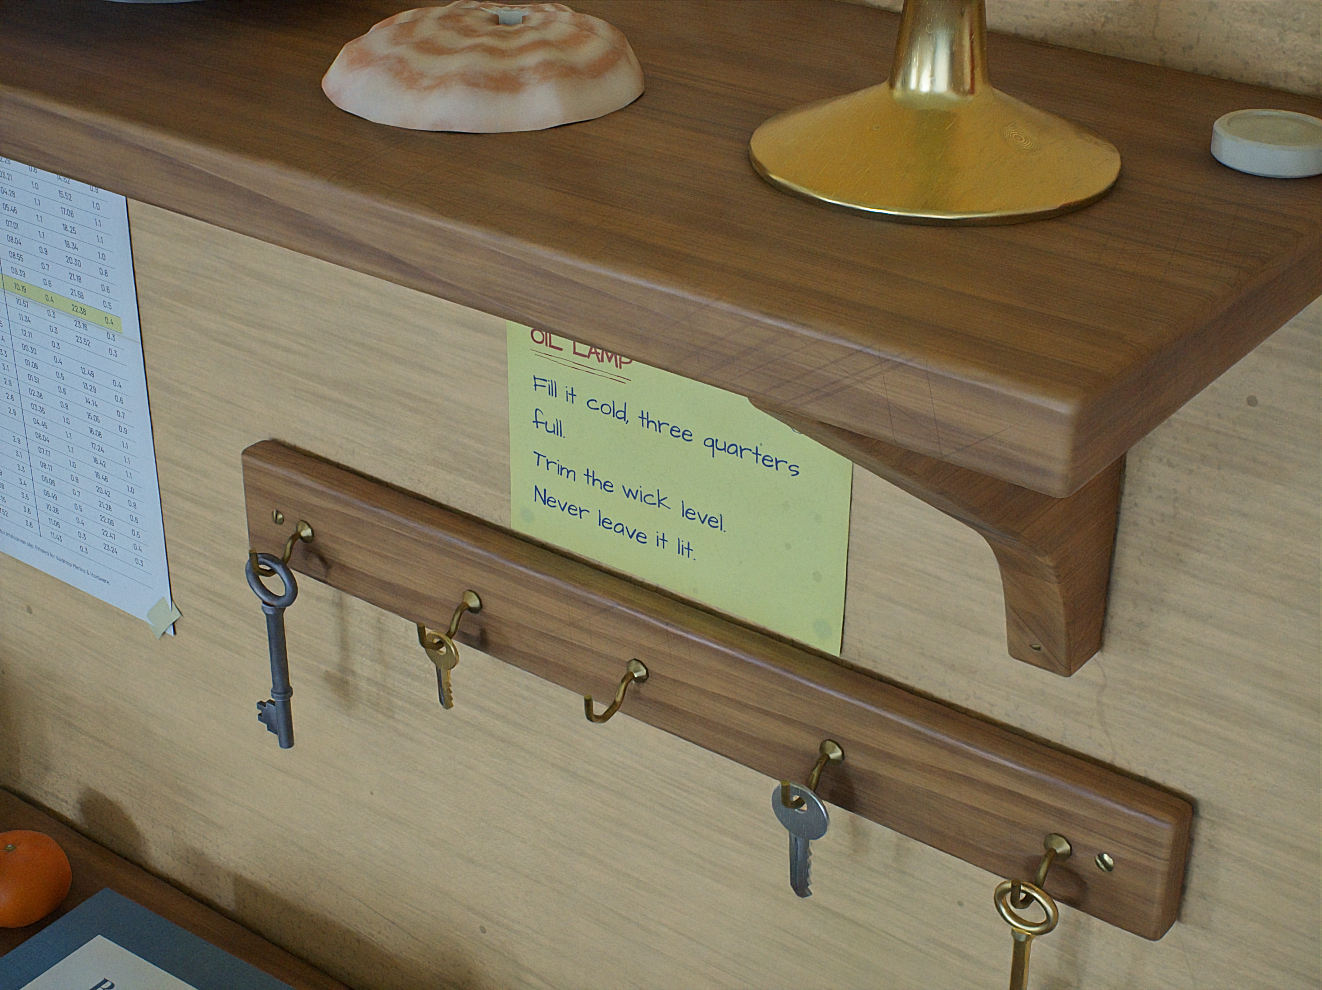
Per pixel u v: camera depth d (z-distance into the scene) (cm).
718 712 76.8
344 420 86.2
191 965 96.8
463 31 57.1
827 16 62.5
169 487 95.4
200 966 96.8
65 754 110.0
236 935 104.0
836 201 48.0
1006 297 43.9
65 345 96.0
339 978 102.2
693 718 77.7
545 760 86.6
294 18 61.8
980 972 76.3
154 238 89.3
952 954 76.8
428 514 83.4
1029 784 69.2
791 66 58.0
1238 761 66.1
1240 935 68.6
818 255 45.8
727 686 76.0
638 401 75.8
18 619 107.8
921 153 48.6
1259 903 67.7
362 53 55.9
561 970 91.2
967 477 55.5
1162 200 49.1
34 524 103.4
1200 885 68.8
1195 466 63.1
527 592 80.6
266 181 51.0
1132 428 42.1
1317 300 58.8
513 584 80.9
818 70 57.7
